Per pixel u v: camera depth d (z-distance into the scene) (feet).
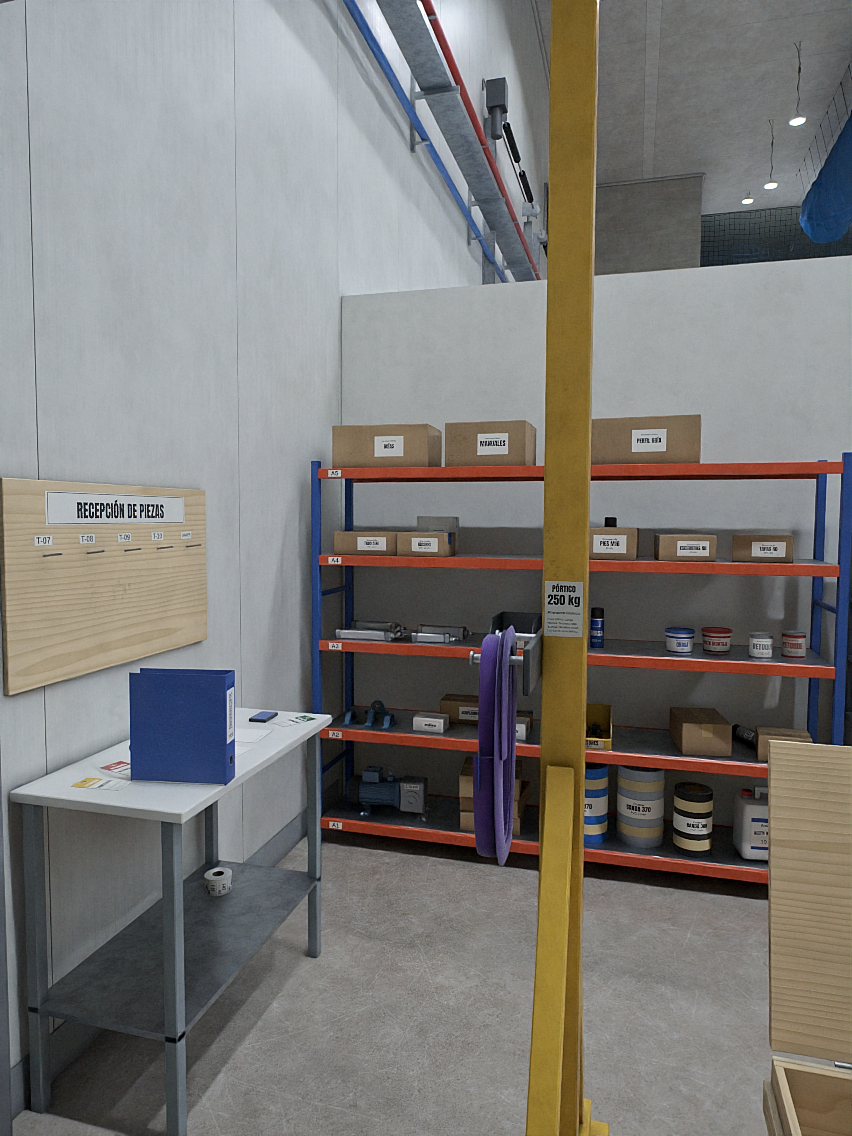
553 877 4.337
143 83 8.523
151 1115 7.054
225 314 10.319
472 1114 7.083
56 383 7.343
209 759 7.013
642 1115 7.080
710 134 50.299
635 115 47.964
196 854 9.908
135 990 7.250
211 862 9.899
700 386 12.705
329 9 13.495
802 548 12.431
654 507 13.021
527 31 36.273
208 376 9.943
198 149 9.607
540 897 4.318
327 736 12.719
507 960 9.543
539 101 40.992
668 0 37.281
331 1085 7.435
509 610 13.812
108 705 8.175
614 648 12.009
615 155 53.279
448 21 21.673
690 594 12.947
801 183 57.602
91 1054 7.848
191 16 9.397
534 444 12.581
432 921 10.454
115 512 8.118
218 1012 8.520
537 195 41.018
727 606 12.798
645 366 12.923
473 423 11.916
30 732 7.119
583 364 4.439
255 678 11.363
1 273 6.683
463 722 13.048
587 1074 7.598
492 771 4.191
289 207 12.127
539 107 41.044
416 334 13.974
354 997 8.796
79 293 7.619
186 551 9.425
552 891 4.313
